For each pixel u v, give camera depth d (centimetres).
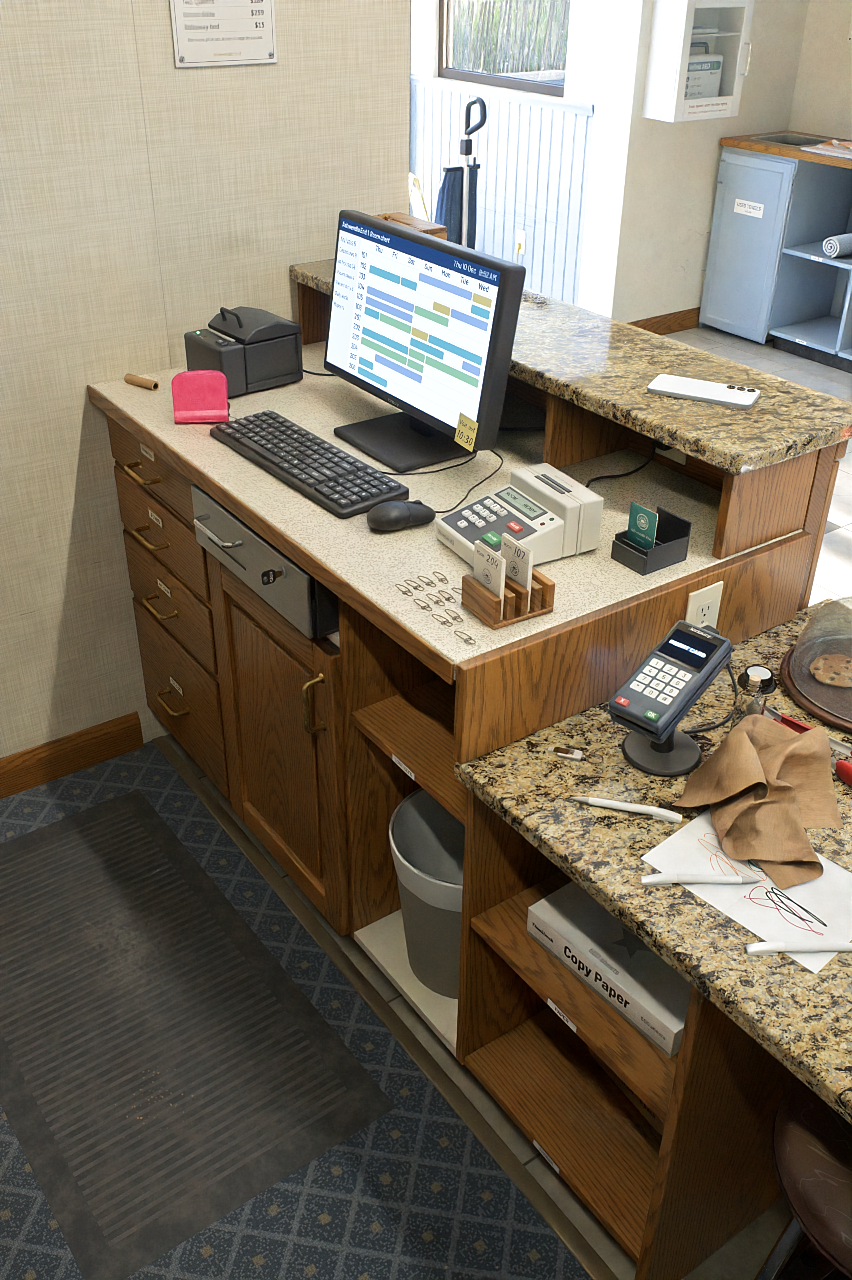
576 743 155.6
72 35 201.0
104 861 242.6
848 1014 117.0
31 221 210.6
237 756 229.2
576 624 152.6
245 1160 184.0
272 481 190.9
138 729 274.2
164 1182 180.6
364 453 201.7
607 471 196.3
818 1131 131.5
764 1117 158.9
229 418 215.3
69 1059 200.1
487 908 172.9
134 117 213.2
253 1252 171.8
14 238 210.2
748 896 131.1
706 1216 162.9
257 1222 175.8
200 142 222.4
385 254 195.3
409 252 189.8
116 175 215.9
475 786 149.3
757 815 139.4
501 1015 189.2
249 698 214.9
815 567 185.0
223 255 235.4
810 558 182.9
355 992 214.1
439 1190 180.6
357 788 194.4
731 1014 119.1
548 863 177.3
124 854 244.5
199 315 238.1
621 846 138.1
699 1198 157.9
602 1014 156.4
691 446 163.9
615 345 199.3
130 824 252.7
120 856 244.0
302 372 232.3
